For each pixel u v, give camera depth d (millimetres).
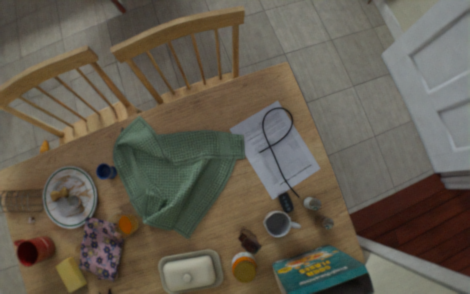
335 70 1728
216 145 892
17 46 1761
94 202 851
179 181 879
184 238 855
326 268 651
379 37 1768
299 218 865
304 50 1747
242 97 922
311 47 1751
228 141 891
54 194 837
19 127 1672
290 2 1802
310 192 877
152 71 1725
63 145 897
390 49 1618
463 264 1542
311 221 863
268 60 1735
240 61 1734
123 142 867
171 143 892
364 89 1711
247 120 910
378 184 1622
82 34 1769
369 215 1595
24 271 832
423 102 1515
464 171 1421
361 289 607
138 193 865
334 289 659
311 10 1793
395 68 1646
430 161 1632
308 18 1784
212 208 870
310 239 855
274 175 885
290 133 904
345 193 1615
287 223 804
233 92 924
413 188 1617
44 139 1660
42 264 836
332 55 1744
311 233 858
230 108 916
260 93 924
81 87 1711
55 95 1704
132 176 880
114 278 817
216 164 886
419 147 1656
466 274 1532
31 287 824
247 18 1781
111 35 1766
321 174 885
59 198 849
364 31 1773
